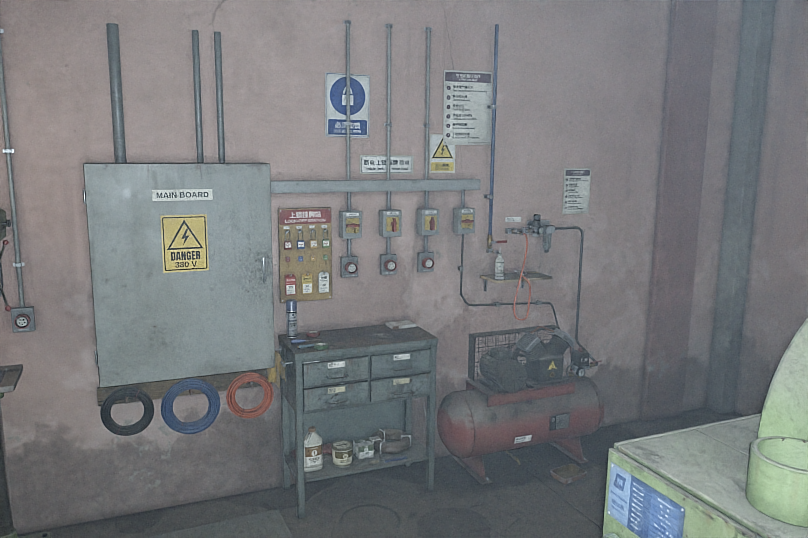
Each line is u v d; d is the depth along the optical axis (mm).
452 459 3983
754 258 4530
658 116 4227
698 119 4294
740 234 4487
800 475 943
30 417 3099
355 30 3387
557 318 4184
